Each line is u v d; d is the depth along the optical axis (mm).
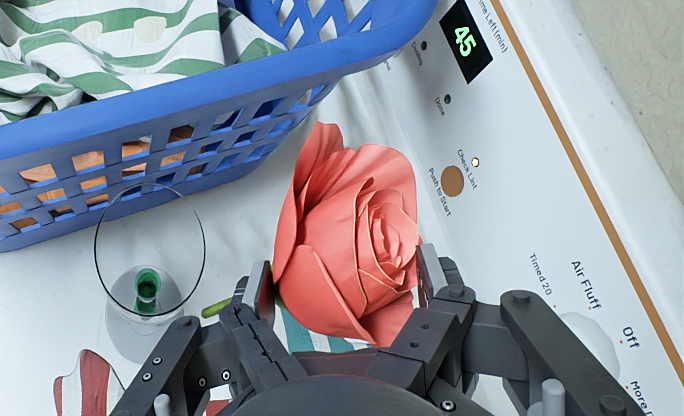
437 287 187
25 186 359
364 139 585
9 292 475
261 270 227
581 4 568
